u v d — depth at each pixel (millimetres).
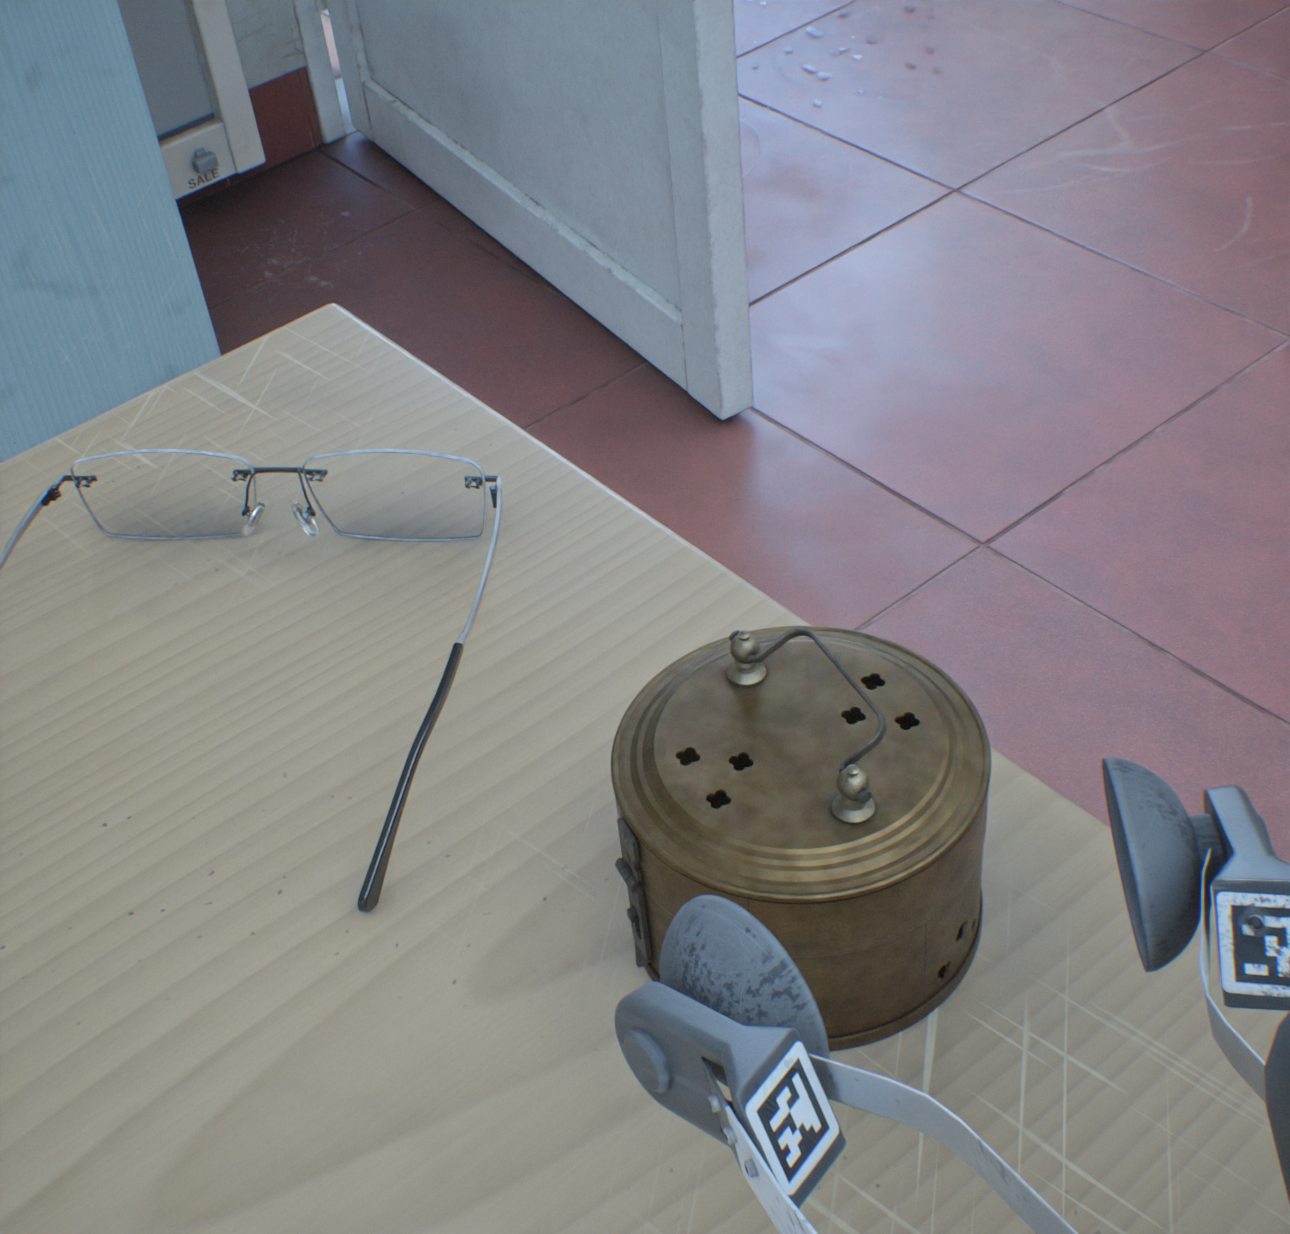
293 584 530
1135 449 1744
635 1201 376
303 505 557
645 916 398
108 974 432
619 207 1835
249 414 596
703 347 1781
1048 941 414
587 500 546
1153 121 2196
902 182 2147
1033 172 2136
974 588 1622
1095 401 1805
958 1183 373
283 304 2076
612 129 1775
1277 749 1453
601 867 442
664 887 381
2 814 473
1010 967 410
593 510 543
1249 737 1464
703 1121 310
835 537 1690
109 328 1676
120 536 550
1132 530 1660
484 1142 389
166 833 463
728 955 314
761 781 381
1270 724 1473
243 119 2201
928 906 376
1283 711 1482
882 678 400
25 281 1599
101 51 1540
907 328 1927
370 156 2315
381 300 2063
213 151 2204
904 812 371
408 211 2205
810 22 2481
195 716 494
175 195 2200
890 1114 293
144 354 1714
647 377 1906
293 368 613
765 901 365
